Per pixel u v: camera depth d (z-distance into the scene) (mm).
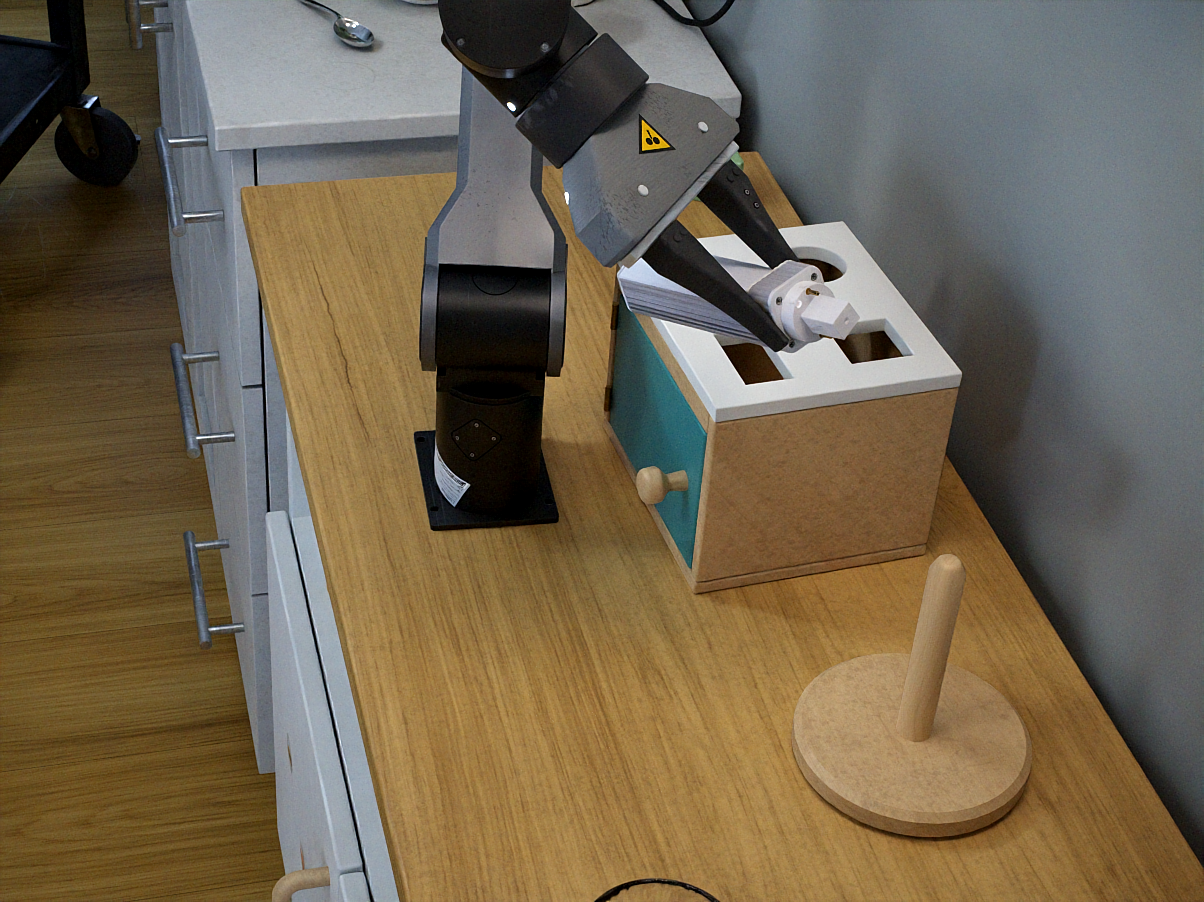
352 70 1686
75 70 2903
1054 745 1154
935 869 1076
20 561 2369
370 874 1443
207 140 1852
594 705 1155
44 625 2288
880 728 1130
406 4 1788
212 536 2425
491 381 1228
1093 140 1175
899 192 1454
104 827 2065
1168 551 1139
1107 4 1145
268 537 1740
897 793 1092
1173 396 1118
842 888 1062
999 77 1283
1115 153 1152
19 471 2497
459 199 1224
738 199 1026
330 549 1246
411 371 1395
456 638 1191
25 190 3004
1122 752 1153
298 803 1712
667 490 1211
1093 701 1184
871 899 1058
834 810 1104
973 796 1094
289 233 1522
